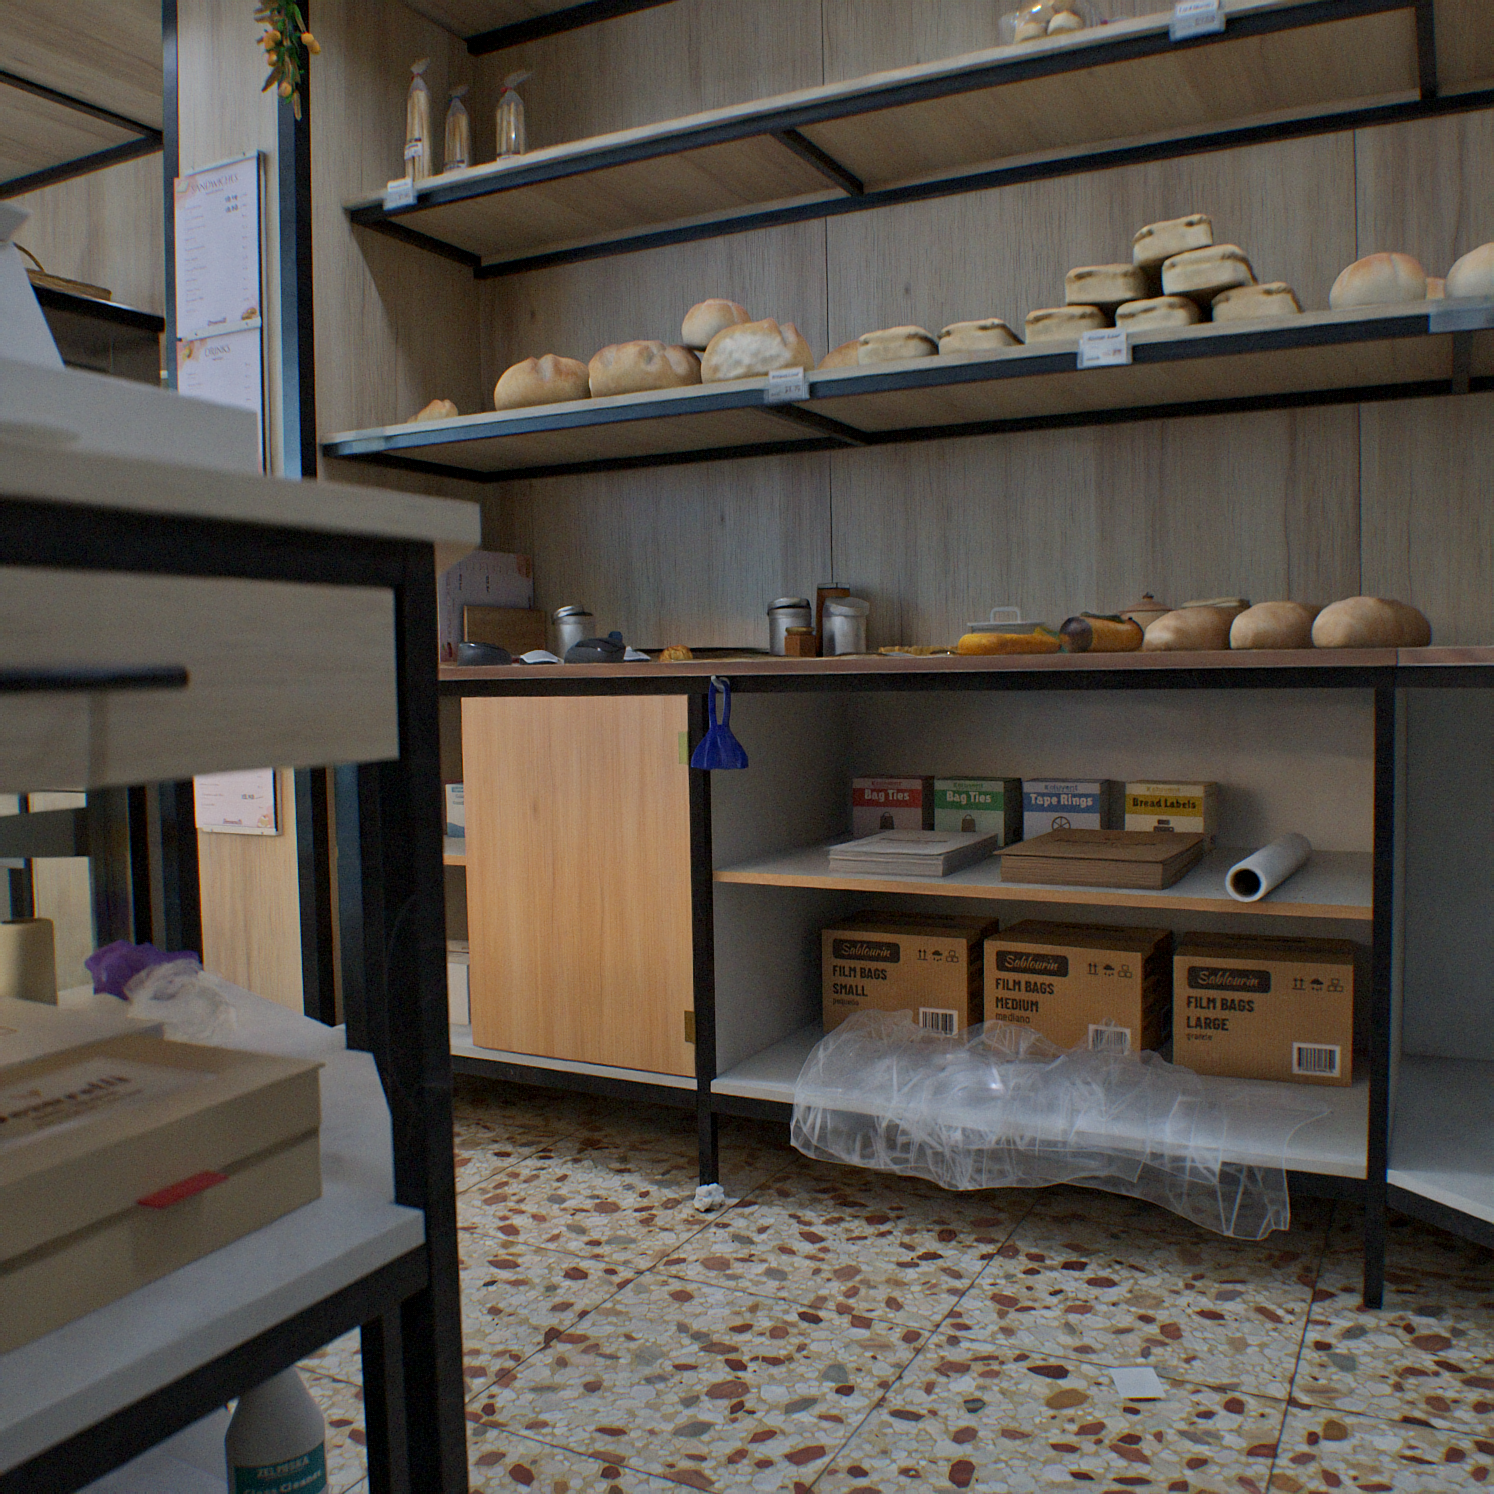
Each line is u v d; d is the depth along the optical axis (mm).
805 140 2462
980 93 2276
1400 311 1829
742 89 2843
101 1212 612
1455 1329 1766
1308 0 1940
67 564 539
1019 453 2620
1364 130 2306
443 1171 745
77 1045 881
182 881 1358
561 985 2427
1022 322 2602
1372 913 1813
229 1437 1085
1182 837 2252
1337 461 2361
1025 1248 2075
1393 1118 2031
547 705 2407
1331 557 2375
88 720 549
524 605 3093
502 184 2618
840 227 2760
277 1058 756
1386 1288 1895
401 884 729
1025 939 2436
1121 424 2528
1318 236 2352
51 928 1122
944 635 2710
